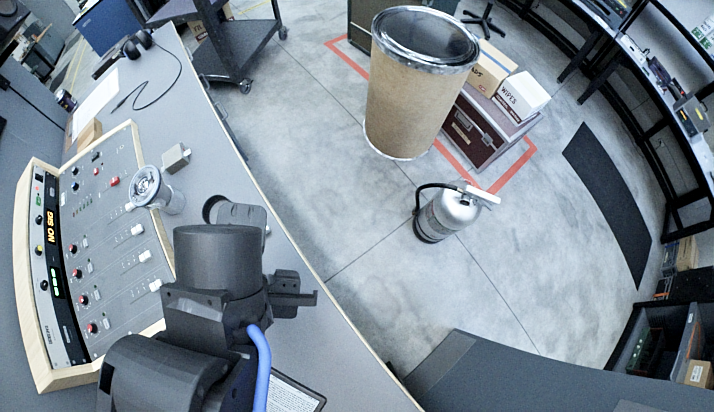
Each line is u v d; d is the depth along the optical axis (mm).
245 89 1424
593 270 1094
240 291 136
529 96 863
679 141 817
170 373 75
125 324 295
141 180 335
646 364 580
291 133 1358
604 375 231
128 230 365
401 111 939
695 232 654
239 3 1907
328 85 1471
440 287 1104
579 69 1711
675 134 839
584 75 1686
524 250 1149
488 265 1131
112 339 273
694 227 667
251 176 446
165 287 116
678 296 661
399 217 1209
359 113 1399
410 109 910
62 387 163
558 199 1240
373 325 1055
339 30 1669
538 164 1312
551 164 1315
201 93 518
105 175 394
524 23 1892
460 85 812
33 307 166
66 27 2623
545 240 1163
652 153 1234
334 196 1242
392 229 1191
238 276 135
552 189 1260
